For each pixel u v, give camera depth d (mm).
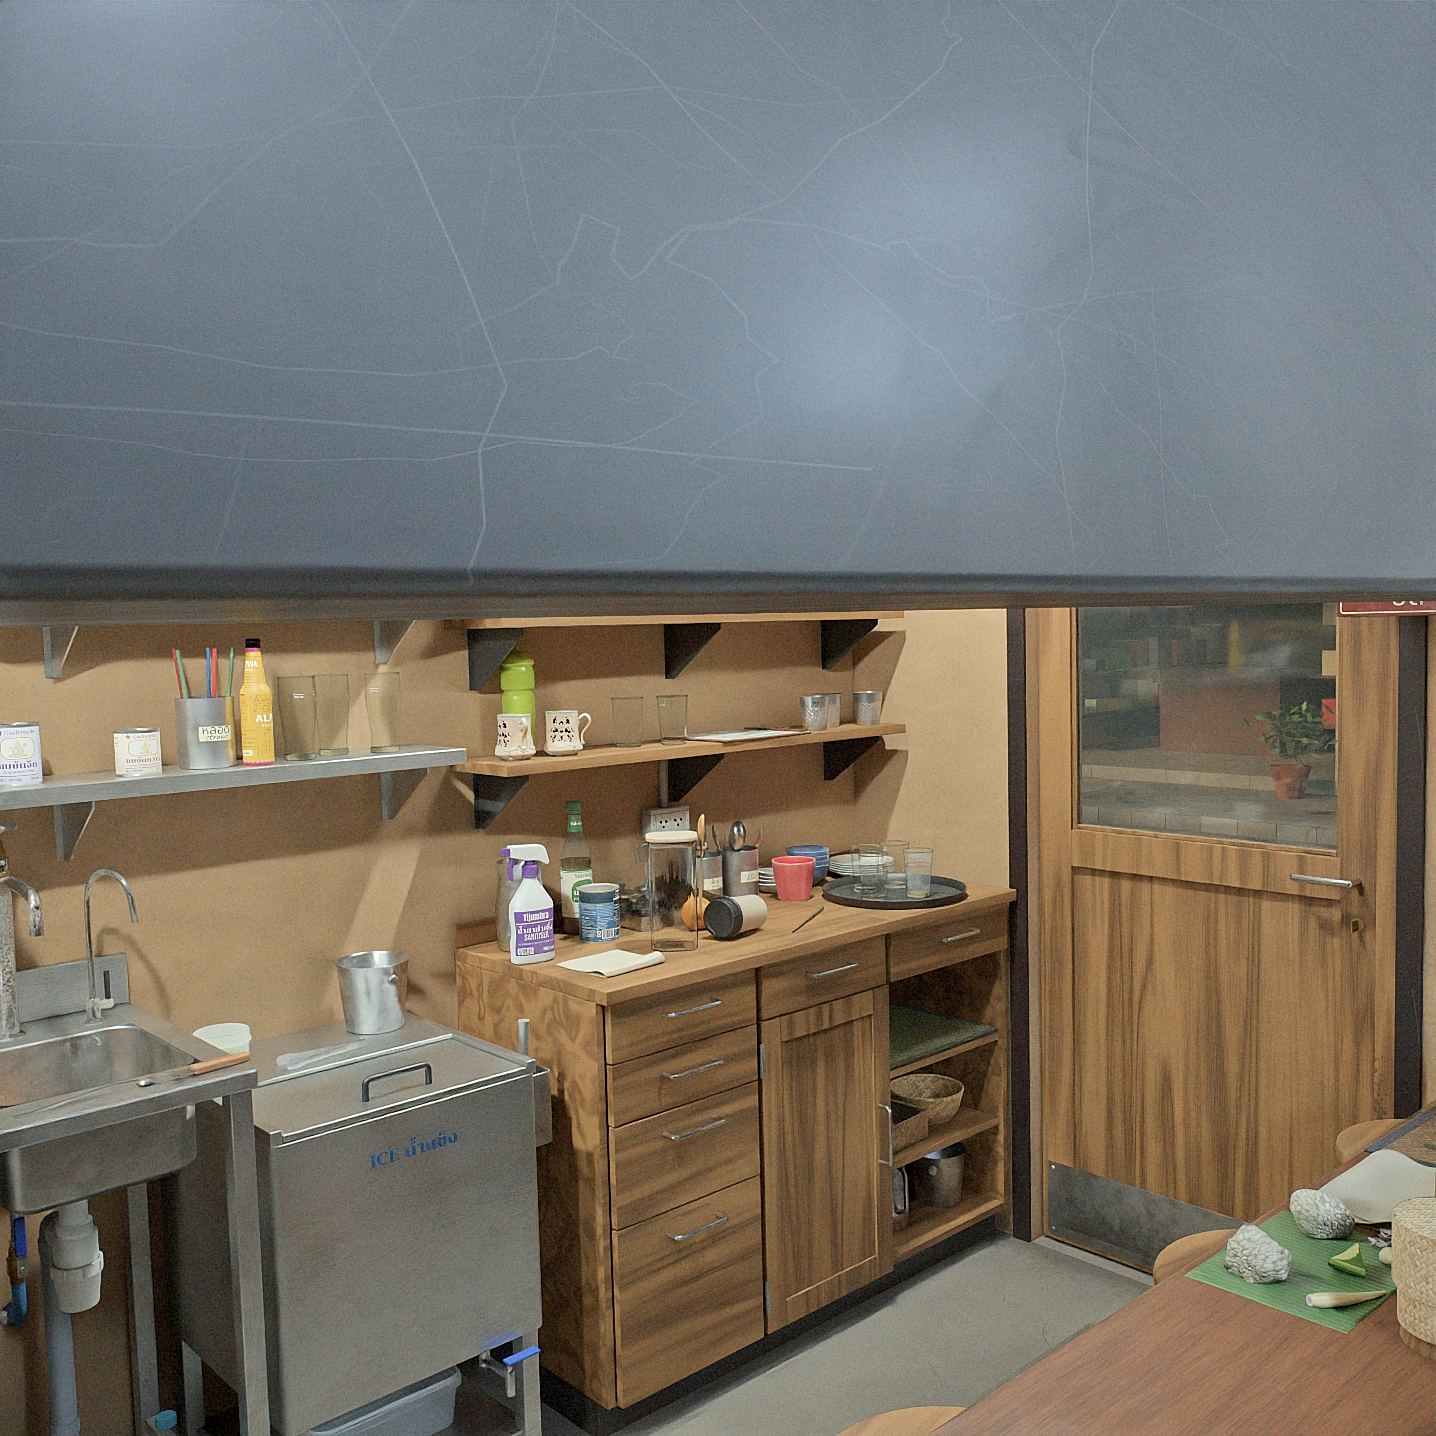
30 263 135
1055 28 248
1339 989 2896
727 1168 2788
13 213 133
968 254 233
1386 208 345
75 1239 2160
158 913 2526
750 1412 2748
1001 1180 3476
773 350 203
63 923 2415
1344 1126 2897
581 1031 2606
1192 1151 3176
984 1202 3475
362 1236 2254
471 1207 2395
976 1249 3432
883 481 221
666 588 193
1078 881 3352
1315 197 319
